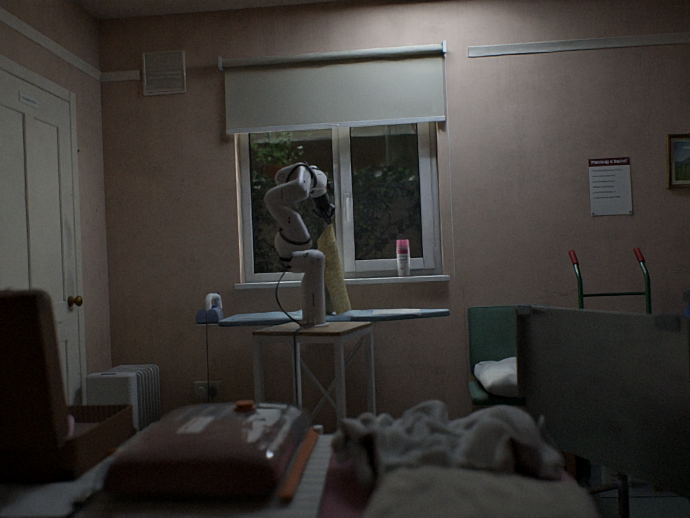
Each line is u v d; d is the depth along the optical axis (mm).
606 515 2584
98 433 1741
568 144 3227
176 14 3395
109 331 3414
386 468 1365
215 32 3377
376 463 1360
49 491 1525
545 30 3236
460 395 3270
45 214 2809
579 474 3077
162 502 1441
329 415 3326
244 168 3460
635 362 1881
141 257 3409
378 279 3275
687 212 3178
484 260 3261
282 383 3346
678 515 2551
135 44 3413
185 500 1450
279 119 3329
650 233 3193
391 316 2898
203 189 3382
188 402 3388
